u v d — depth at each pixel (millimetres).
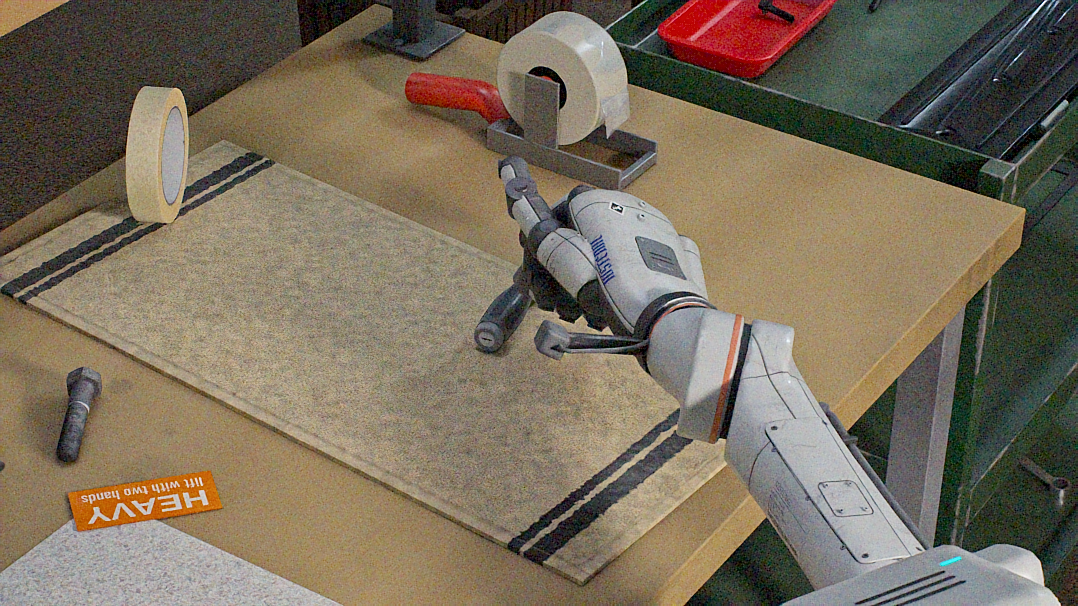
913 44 2363
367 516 1677
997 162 2089
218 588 1608
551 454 1734
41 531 1657
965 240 1999
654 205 2037
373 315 1881
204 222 1993
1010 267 2686
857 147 2168
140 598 1598
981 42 2323
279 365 1822
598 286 1715
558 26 2037
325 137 2124
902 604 1145
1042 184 2842
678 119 2164
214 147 2097
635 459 1731
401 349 1843
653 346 1645
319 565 1632
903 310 1909
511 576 1626
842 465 1501
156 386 1803
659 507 1685
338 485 1706
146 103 1934
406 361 1829
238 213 2006
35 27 4237
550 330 1594
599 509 1682
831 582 1435
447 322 1875
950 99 2225
